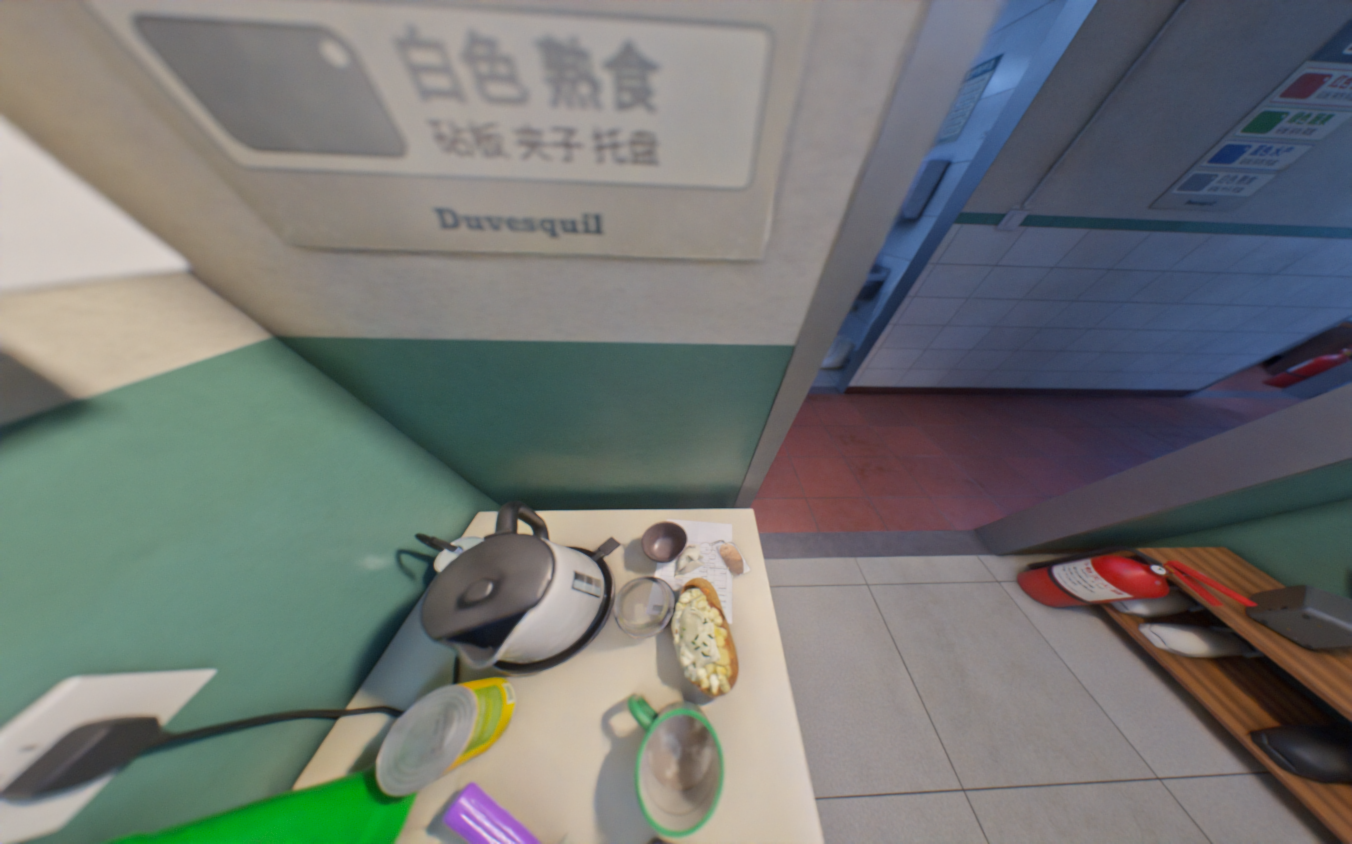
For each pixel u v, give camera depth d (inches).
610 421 15.95
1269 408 85.58
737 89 6.34
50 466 7.24
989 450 66.23
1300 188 47.09
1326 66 36.73
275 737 11.34
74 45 5.77
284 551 11.52
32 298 7.02
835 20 5.76
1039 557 45.84
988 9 5.64
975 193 46.54
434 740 10.67
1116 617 36.50
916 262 57.54
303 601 12.12
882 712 31.12
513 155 7.11
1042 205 48.08
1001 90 54.56
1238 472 25.87
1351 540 28.89
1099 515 34.48
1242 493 27.11
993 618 38.71
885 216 8.38
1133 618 36.34
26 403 6.97
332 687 13.17
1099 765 28.60
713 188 7.72
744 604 17.57
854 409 77.97
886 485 56.80
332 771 12.04
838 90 6.50
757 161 7.31
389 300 10.13
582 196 7.79
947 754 28.88
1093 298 61.85
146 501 8.55
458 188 7.59
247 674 10.59
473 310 10.51
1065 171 44.59
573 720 13.44
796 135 7.06
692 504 25.90
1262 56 36.04
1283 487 26.17
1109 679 33.97
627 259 9.24
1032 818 25.96
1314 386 89.46
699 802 10.63
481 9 5.47
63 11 5.38
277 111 6.43
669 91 6.34
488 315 10.68
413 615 16.56
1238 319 67.02
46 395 7.19
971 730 30.25
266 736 11.09
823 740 29.34
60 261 4.54
